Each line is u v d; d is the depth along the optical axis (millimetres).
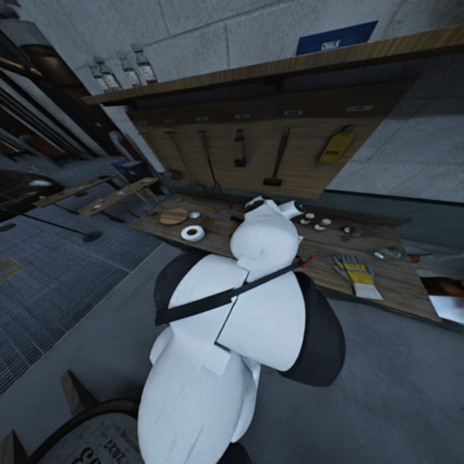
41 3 437
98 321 1207
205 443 75
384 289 552
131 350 1042
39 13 461
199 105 542
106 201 2062
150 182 2463
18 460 724
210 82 364
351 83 376
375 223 802
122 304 1298
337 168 587
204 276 124
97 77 506
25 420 838
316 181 682
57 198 2281
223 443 79
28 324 1252
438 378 829
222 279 121
